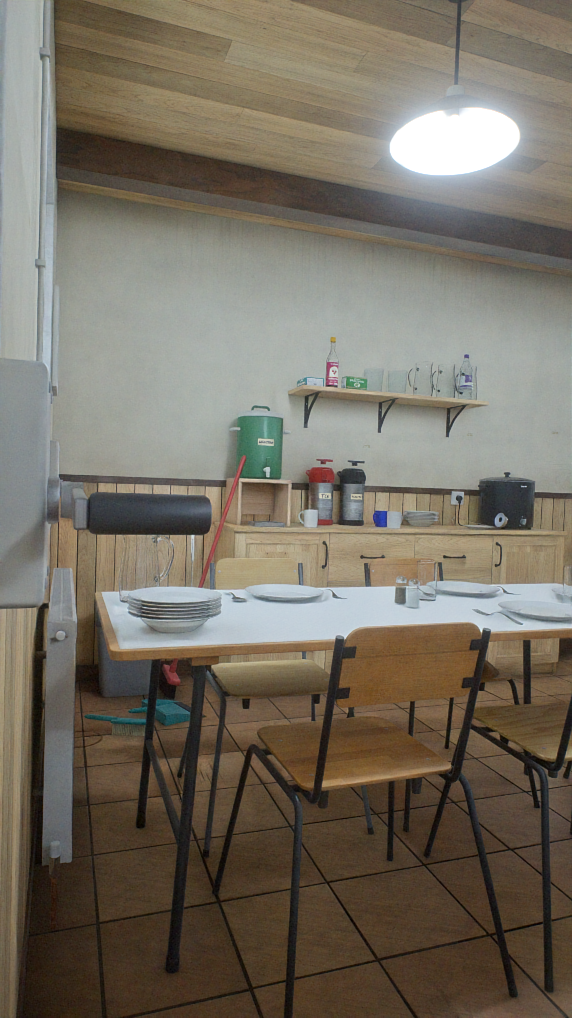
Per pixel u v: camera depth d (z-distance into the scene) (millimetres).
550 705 1950
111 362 3470
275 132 2748
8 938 944
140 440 3538
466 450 4213
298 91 2459
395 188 3216
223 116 2642
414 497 4104
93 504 351
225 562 2381
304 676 2164
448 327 4129
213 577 2355
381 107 2543
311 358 3838
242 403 3714
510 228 3519
